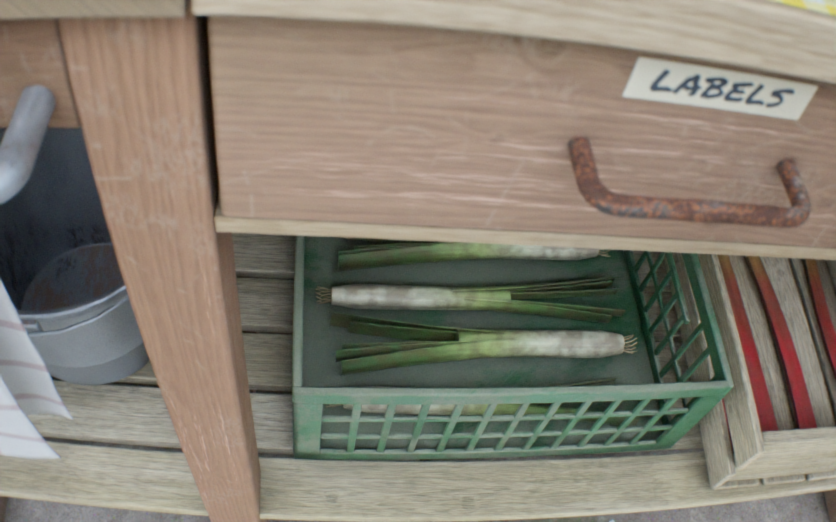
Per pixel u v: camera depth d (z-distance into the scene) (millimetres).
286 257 974
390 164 344
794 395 940
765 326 1011
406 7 254
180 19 269
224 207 362
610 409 772
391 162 343
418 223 380
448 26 261
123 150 323
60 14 240
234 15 252
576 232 393
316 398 696
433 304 934
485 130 330
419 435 789
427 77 303
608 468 868
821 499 1093
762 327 1009
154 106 304
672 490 861
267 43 284
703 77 307
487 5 254
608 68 303
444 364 913
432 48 291
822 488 887
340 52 290
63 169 837
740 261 1073
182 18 269
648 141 339
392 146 335
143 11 244
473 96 313
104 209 356
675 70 304
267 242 983
